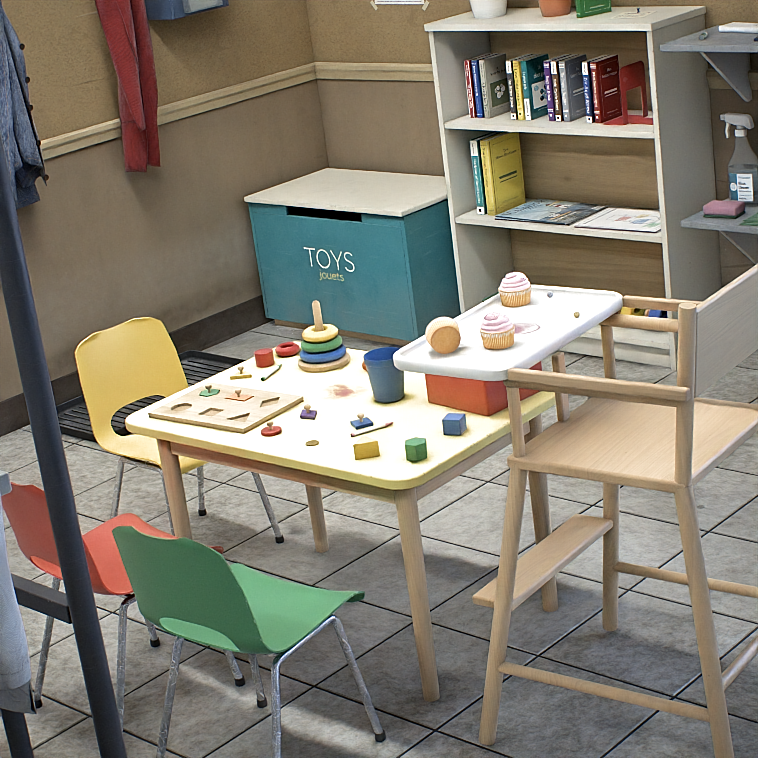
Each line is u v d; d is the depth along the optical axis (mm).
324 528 3934
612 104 4820
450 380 3303
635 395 2636
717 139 4772
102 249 5193
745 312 2737
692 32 4626
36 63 4915
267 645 2914
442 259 5280
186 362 5428
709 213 4622
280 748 2903
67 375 5157
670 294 4725
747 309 2741
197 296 5511
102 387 3962
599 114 4784
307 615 2987
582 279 5265
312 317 5551
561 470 2809
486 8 4936
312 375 3625
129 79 5005
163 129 5307
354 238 5291
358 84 5655
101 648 1990
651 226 4782
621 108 4856
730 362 2723
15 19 4839
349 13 5575
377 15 5493
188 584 2826
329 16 5641
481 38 5168
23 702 1693
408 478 3021
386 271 5243
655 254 5042
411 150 5591
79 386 5195
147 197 5297
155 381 4062
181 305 5465
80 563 1948
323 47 5708
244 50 5515
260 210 5550
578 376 2695
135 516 3501
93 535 3432
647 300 3034
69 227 5087
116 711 2023
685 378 2605
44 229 5020
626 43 4861
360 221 5800
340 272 5387
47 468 1903
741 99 4675
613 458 2804
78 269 5135
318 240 5407
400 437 3214
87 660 1986
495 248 5361
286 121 5701
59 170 5030
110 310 5250
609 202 5094
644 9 4722
